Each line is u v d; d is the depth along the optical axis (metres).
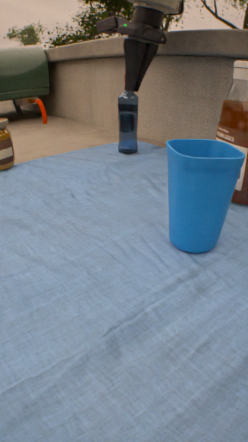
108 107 0.788
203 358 0.179
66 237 0.309
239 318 0.209
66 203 0.383
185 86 0.566
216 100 0.521
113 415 0.146
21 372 0.167
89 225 0.332
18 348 0.185
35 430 0.135
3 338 0.191
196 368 0.173
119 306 0.222
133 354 0.184
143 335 0.197
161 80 0.610
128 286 0.243
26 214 0.356
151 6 0.414
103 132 0.764
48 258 0.277
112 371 0.172
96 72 0.778
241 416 0.141
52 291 0.237
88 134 0.745
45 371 0.169
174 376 0.168
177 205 0.261
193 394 0.157
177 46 0.509
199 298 0.229
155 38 0.469
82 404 0.151
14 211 0.364
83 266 0.267
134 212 0.360
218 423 0.138
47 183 0.442
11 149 0.497
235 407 0.146
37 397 0.153
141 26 0.419
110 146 0.632
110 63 0.720
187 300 0.226
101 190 0.420
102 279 0.251
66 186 0.432
